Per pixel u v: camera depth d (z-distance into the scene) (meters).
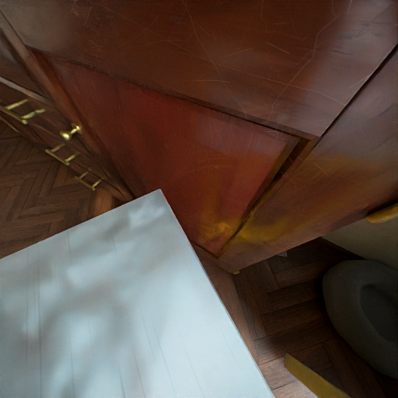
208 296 0.119
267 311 0.654
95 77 0.190
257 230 0.235
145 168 0.299
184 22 0.095
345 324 0.559
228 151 0.154
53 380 0.095
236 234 0.295
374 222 0.116
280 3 0.070
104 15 0.119
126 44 0.127
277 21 0.074
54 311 0.113
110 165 0.413
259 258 0.315
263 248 0.270
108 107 0.213
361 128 0.086
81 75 0.201
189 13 0.090
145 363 0.099
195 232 0.443
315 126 0.097
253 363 0.099
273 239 0.228
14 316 0.112
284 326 0.627
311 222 0.160
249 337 0.608
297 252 0.787
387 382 0.544
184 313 0.113
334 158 0.105
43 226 0.859
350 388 0.536
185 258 0.134
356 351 0.555
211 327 0.109
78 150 0.487
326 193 0.127
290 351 0.587
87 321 0.110
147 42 0.116
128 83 0.168
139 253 0.136
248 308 0.659
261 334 0.613
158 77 0.133
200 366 0.098
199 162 0.192
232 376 0.096
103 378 0.095
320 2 0.064
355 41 0.067
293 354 0.582
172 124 0.171
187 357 0.100
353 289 0.588
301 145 0.114
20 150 1.204
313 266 0.751
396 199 0.102
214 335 0.106
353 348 0.562
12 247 0.796
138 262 0.132
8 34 0.211
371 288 0.660
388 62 0.066
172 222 0.152
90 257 0.134
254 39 0.083
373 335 0.516
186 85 0.124
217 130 0.147
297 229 0.181
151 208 0.161
